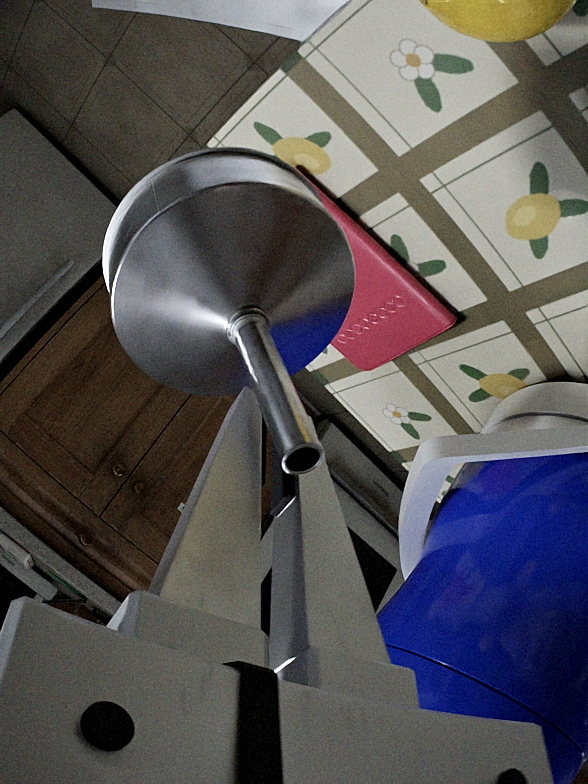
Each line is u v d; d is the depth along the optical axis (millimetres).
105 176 1598
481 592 290
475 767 79
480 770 79
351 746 73
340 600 116
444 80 264
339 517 137
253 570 110
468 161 294
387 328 405
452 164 301
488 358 396
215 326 168
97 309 1552
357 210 360
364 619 116
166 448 1590
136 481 1522
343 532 134
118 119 1401
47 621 64
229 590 103
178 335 172
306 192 169
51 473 1395
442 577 314
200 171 164
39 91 1433
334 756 70
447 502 367
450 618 285
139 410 1576
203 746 62
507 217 309
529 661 256
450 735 83
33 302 1365
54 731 54
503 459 345
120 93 1326
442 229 340
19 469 1351
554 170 272
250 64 1116
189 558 104
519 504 314
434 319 378
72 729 55
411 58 262
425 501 352
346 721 76
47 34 1252
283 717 71
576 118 245
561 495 304
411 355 433
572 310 331
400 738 78
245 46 1084
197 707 66
